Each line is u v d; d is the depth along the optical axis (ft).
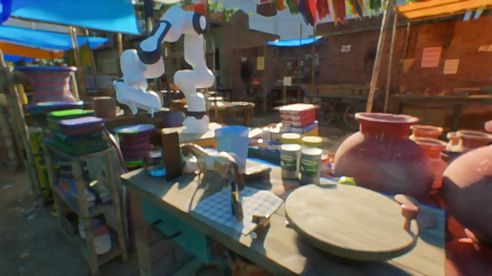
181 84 4.593
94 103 7.241
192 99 4.782
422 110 15.235
